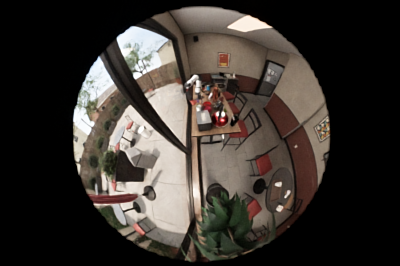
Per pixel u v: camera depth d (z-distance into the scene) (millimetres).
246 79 2355
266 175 1197
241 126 1129
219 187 986
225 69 2078
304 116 537
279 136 1661
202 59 1723
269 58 919
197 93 1009
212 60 1759
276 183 538
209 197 908
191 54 1507
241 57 1460
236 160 1547
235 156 1599
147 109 333
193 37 882
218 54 1501
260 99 2784
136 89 213
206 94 1186
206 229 164
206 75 2368
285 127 1351
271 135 1737
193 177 1194
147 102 314
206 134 788
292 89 689
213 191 960
